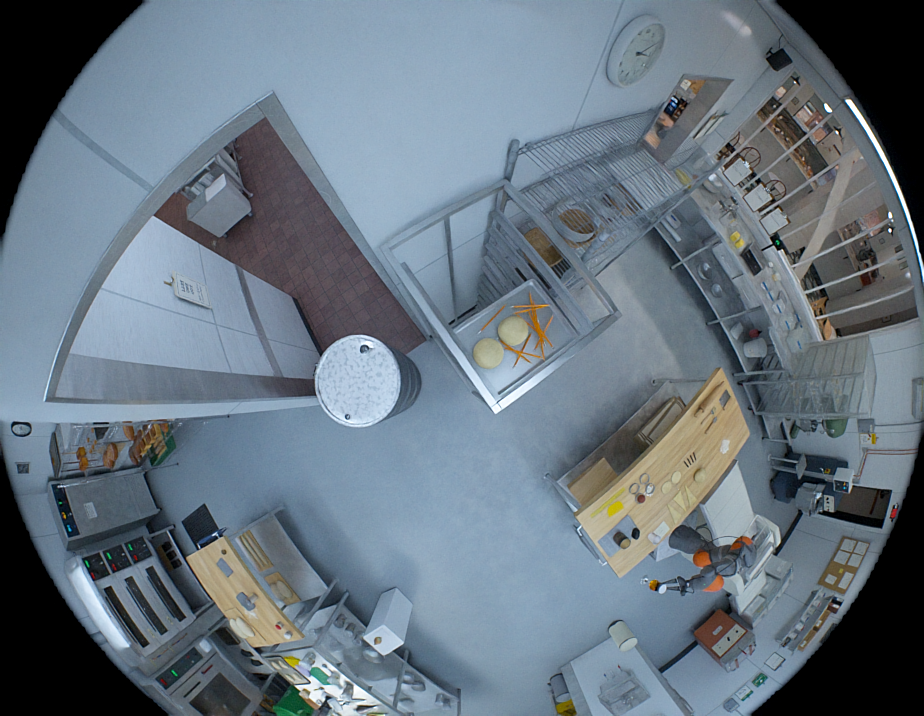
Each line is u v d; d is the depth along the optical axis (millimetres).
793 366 1549
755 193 1538
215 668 953
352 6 187
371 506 2259
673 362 2469
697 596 1921
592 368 2468
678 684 1184
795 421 1746
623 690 1067
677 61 525
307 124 347
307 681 1085
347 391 1614
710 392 1532
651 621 1906
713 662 1138
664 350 2492
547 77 500
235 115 242
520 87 507
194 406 806
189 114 187
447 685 1799
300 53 221
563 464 2320
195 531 2101
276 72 227
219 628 1657
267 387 1311
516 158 752
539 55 419
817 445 1637
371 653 1714
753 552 761
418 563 2157
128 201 201
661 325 2538
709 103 997
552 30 350
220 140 257
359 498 2271
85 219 144
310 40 209
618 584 2057
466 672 1854
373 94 365
